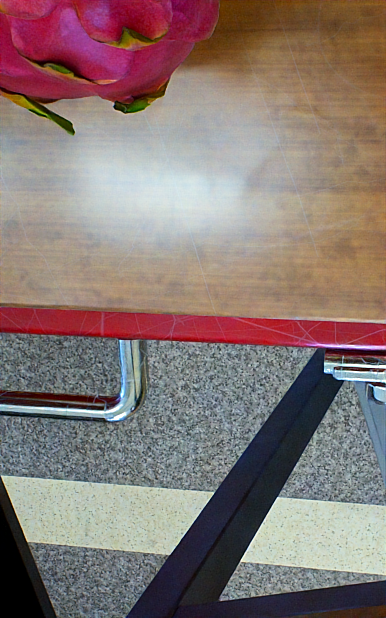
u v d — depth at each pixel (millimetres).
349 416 1246
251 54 318
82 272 358
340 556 1323
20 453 1368
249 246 341
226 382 1264
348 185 327
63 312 381
